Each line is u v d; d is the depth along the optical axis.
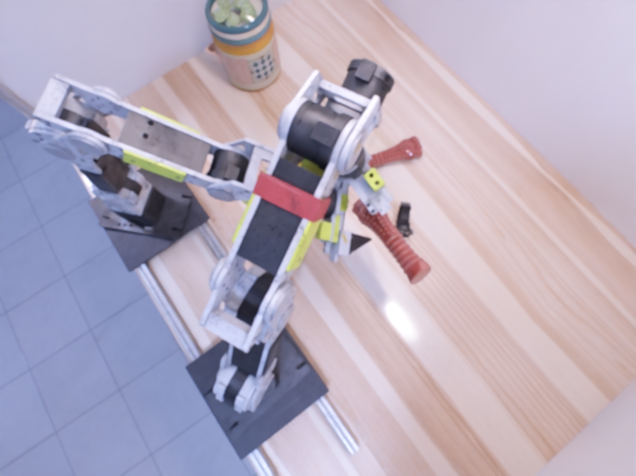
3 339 1.633
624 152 0.736
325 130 0.332
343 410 0.764
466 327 0.808
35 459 1.490
